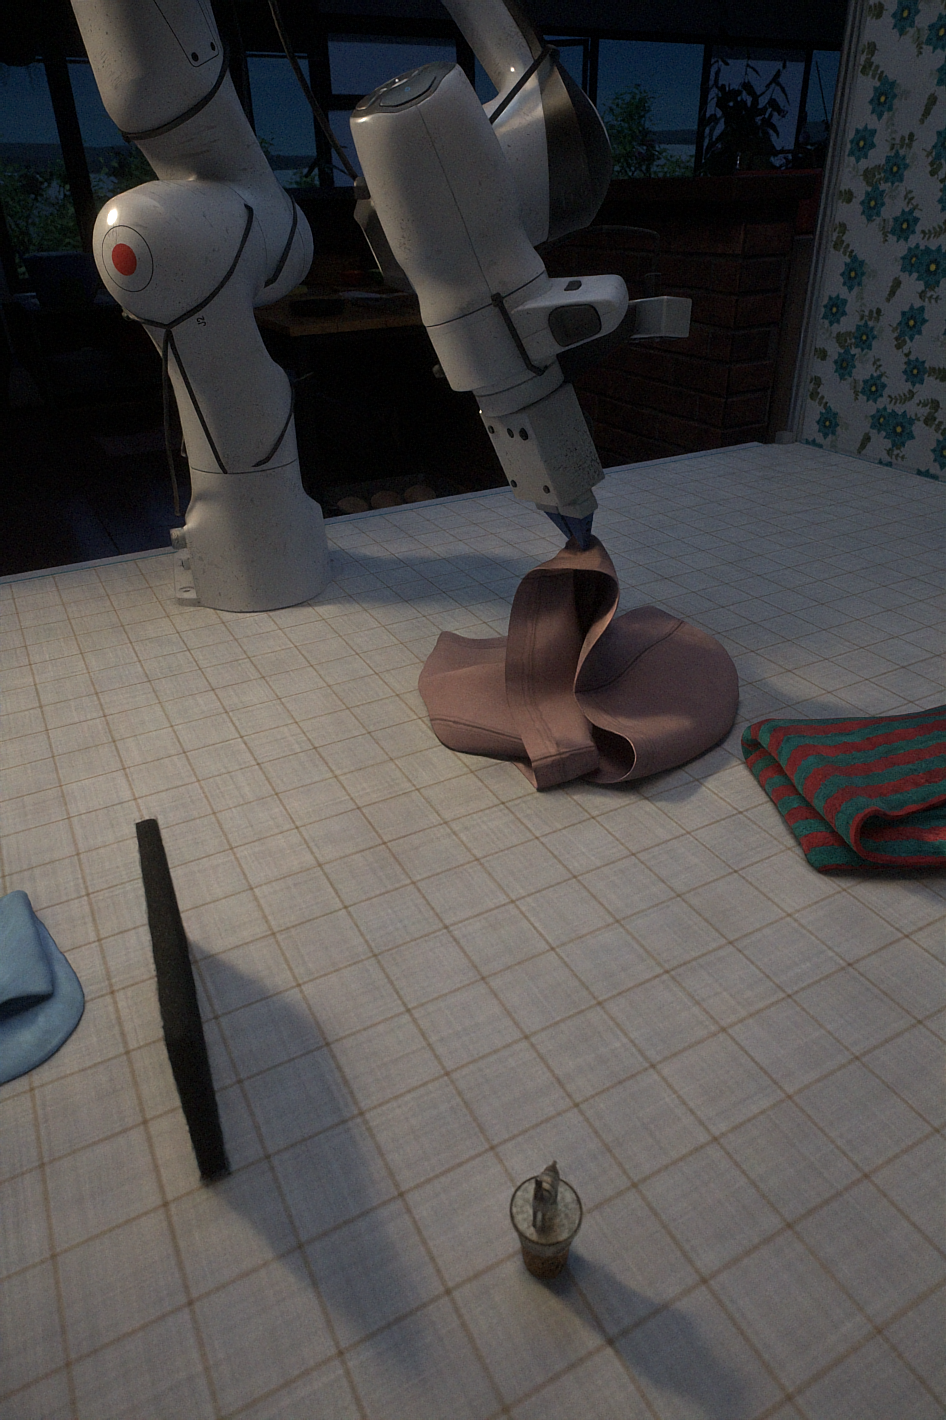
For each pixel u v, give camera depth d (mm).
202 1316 354
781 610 918
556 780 650
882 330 1314
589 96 6709
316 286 3160
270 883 574
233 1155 413
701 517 1175
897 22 1183
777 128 7568
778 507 1204
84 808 648
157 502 3704
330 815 635
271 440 885
